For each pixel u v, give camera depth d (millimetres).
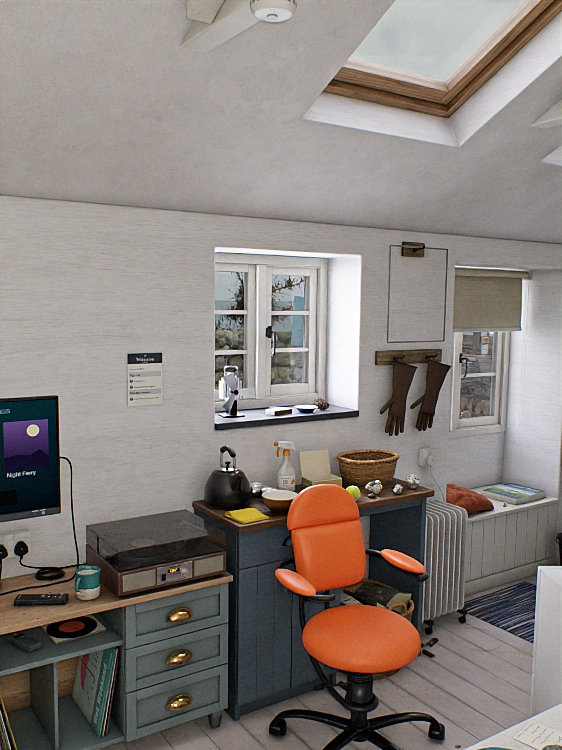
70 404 2712
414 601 3343
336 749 2446
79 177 2520
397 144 2801
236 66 2181
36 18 1843
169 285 2885
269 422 3198
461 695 3025
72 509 2674
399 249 3535
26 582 2590
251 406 3467
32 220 2570
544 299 4465
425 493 3217
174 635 2586
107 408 2794
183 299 2925
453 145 2917
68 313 2674
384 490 3233
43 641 2479
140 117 2298
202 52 2093
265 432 3210
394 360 3562
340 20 2103
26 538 2635
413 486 3253
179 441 2979
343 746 2477
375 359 3516
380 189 3106
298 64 2238
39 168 2420
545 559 4422
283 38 2117
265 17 1738
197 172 2661
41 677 2555
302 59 2221
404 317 3598
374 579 3578
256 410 3428
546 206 3679
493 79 2764
